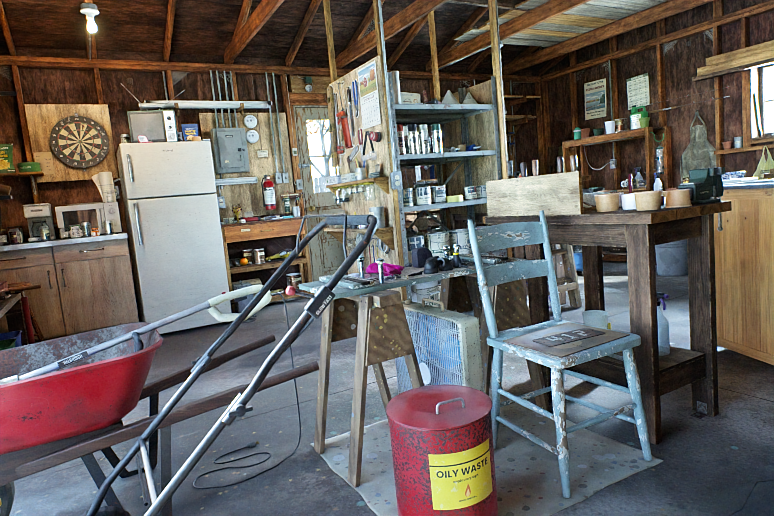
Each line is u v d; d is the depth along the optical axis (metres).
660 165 5.951
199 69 5.140
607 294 4.515
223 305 4.633
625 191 5.875
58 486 2.053
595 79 6.641
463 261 2.320
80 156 4.650
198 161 4.472
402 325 1.899
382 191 3.552
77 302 4.241
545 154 7.407
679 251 4.979
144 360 1.664
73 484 2.057
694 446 1.912
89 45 4.305
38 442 1.582
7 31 4.192
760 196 2.406
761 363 2.643
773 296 2.400
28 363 1.910
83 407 1.592
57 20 4.330
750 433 1.967
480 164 4.186
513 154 7.129
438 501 1.433
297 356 3.520
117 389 1.625
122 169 4.295
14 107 4.518
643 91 6.100
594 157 6.808
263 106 5.317
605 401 2.366
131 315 4.437
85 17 3.830
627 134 5.761
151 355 1.695
